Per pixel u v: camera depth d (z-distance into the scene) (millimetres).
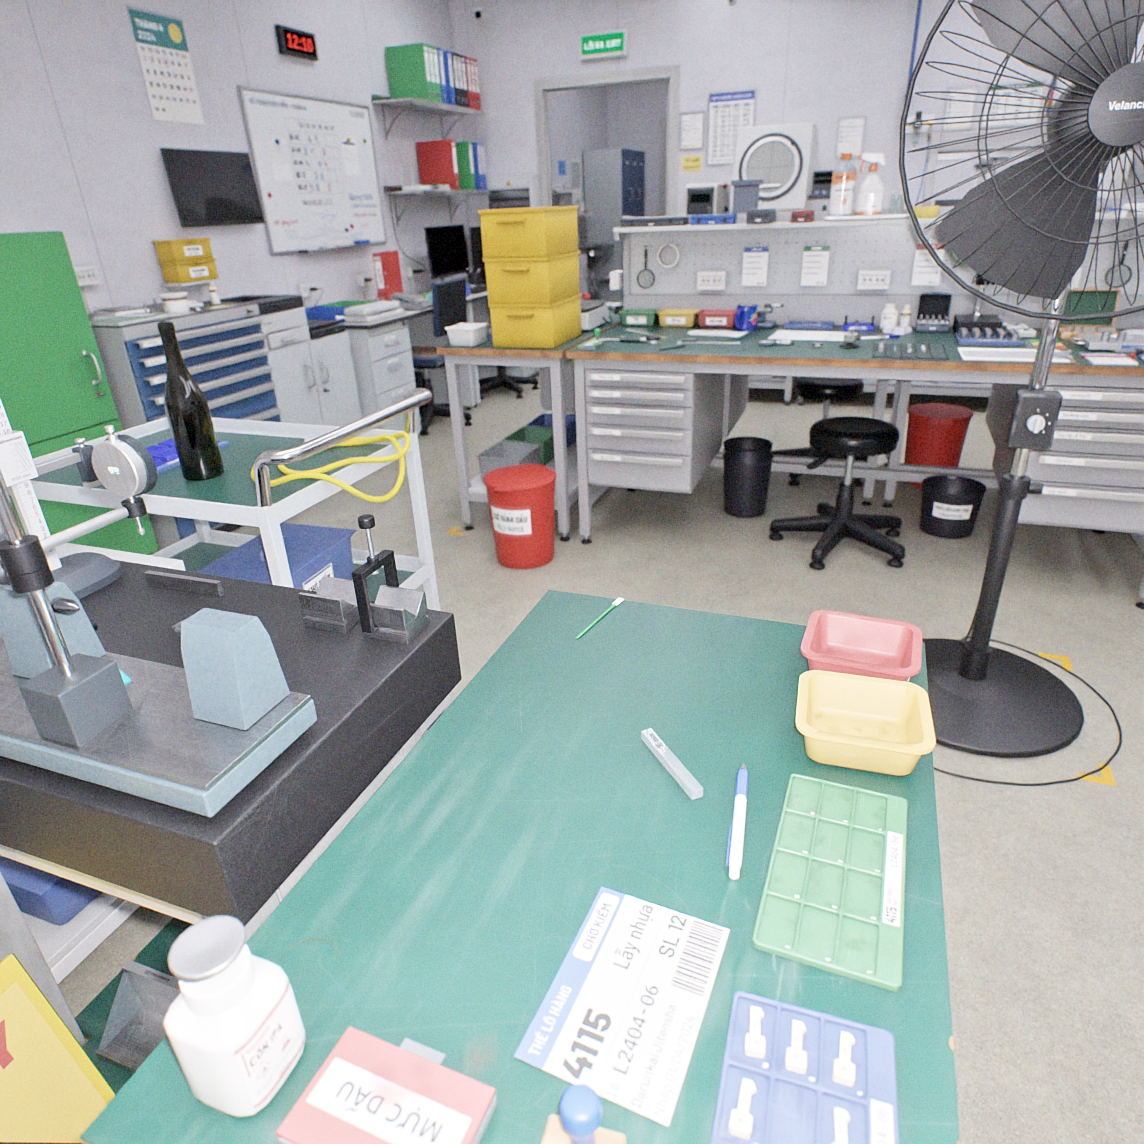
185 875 648
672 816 688
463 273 6177
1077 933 1465
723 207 5228
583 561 3065
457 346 3052
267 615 956
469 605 2763
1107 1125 1165
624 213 8340
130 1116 475
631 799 709
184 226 3595
